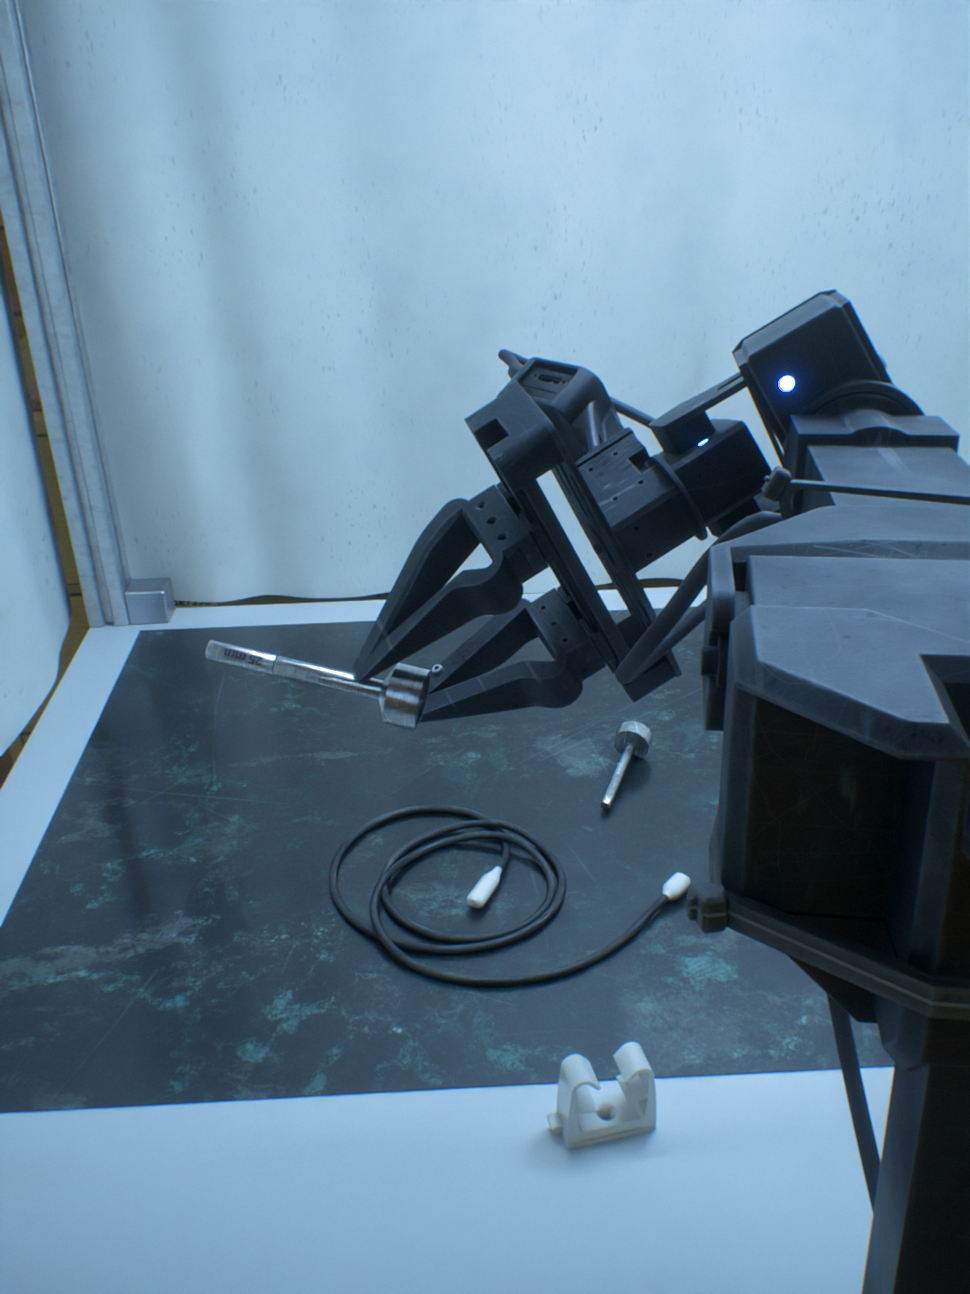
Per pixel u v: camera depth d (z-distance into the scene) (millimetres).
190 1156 682
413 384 1212
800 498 375
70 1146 691
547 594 532
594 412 539
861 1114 366
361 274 1166
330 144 1110
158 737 1068
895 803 180
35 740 1072
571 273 1164
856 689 166
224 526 1273
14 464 1112
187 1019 772
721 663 224
